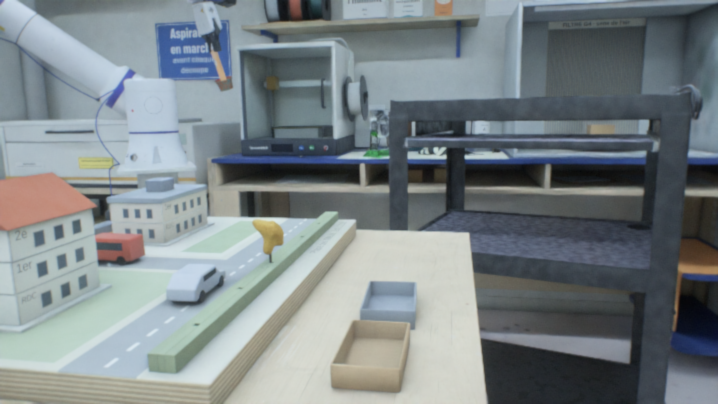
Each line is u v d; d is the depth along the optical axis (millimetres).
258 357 507
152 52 2861
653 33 2193
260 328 511
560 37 2307
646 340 1188
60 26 2933
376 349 519
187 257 761
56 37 1741
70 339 489
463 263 814
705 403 1865
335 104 2175
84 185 2316
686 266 2048
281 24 2467
